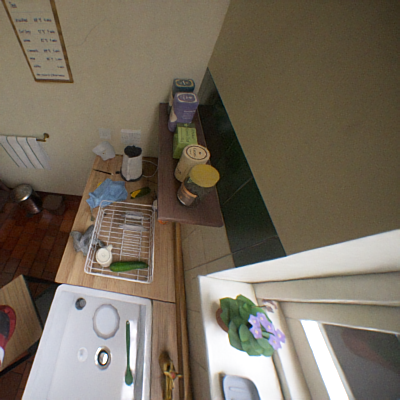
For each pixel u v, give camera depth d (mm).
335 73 230
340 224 206
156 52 729
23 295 920
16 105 1061
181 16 627
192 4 598
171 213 486
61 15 674
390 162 171
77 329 871
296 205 265
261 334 351
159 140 680
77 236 829
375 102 187
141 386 623
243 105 437
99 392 742
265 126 350
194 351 561
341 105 219
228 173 473
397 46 175
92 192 1070
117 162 1241
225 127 519
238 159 433
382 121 180
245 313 399
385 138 176
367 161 188
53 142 1293
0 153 1512
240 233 392
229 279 543
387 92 179
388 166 172
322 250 231
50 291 1424
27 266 1686
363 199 188
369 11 201
